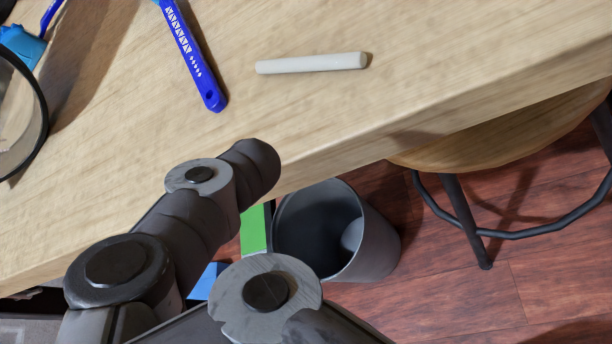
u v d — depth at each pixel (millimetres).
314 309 50
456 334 820
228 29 219
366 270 814
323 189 866
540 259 781
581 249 750
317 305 51
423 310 869
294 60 174
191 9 247
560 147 822
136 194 218
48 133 305
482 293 818
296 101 176
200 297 1222
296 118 172
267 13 205
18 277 273
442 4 151
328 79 170
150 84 246
